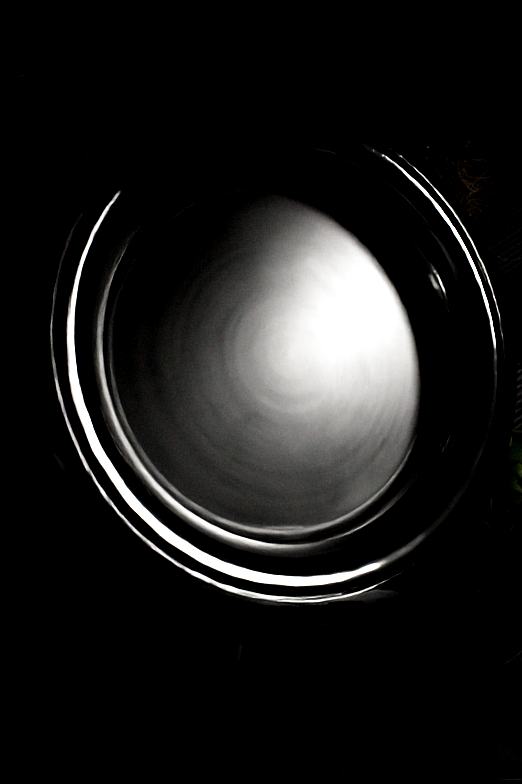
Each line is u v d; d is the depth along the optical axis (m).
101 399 0.069
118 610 1.191
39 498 1.260
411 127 0.266
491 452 0.092
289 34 0.124
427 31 0.101
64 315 0.067
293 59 0.131
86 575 1.212
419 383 0.104
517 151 0.502
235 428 0.087
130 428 0.080
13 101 0.539
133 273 0.083
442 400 0.101
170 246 0.086
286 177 0.094
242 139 0.082
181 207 0.088
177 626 0.084
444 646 0.077
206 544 0.071
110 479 0.066
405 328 0.105
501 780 0.450
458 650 0.076
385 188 0.094
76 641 1.178
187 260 0.087
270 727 0.390
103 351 0.079
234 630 0.112
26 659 0.070
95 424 0.067
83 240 0.069
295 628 0.088
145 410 0.081
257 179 0.093
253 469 0.087
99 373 0.070
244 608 0.070
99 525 0.064
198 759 1.119
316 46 0.116
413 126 0.268
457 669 0.072
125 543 0.065
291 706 0.088
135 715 0.050
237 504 0.085
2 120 0.534
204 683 0.096
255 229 0.093
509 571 0.310
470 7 0.095
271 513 0.088
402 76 0.129
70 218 0.067
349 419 0.096
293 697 0.087
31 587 1.210
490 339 0.098
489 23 0.110
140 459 0.079
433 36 0.100
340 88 0.129
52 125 0.529
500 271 0.472
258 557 0.075
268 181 0.094
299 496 0.090
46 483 1.268
